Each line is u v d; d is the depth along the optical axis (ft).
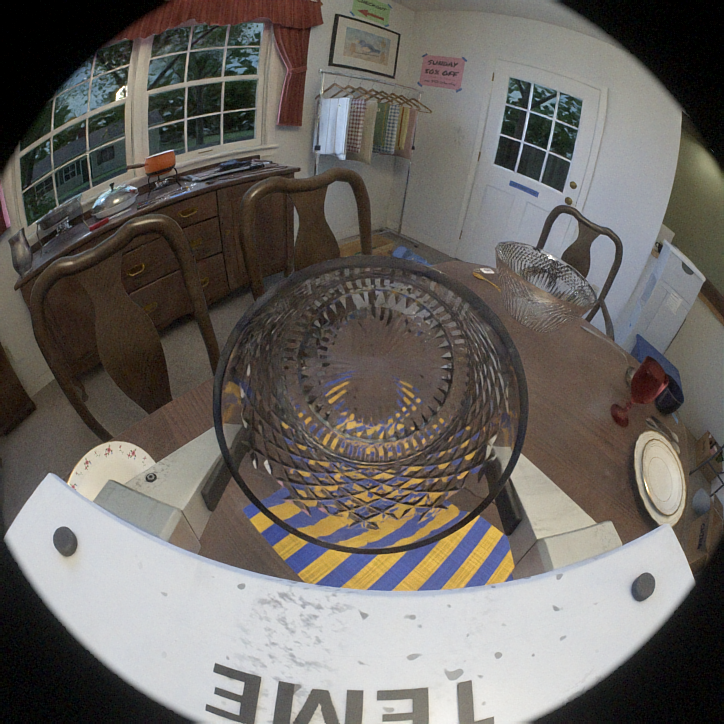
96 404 3.913
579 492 1.290
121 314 1.611
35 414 3.272
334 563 1.037
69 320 3.019
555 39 2.591
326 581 0.974
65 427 3.382
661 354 4.017
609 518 1.136
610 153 3.861
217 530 1.065
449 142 6.849
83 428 3.506
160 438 1.332
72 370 3.375
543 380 1.913
